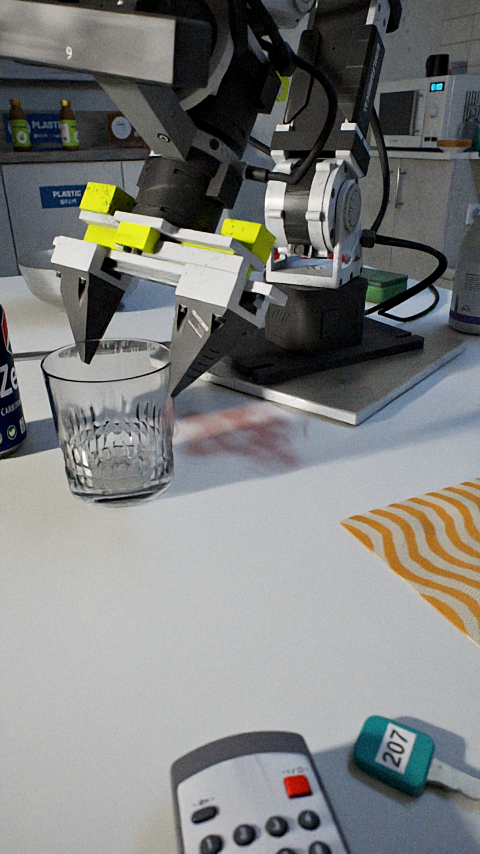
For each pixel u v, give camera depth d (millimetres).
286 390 561
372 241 611
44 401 574
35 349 710
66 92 2412
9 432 470
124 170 2167
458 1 2888
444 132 2603
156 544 374
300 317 604
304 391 558
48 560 362
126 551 368
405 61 2985
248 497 420
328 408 528
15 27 298
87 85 2434
